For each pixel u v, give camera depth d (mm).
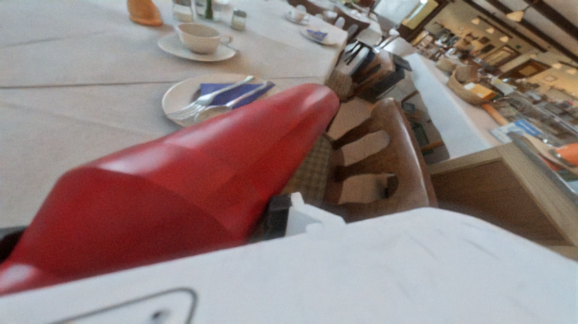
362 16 2521
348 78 1208
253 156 78
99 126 226
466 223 52
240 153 75
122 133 231
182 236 51
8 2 305
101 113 238
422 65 1661
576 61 5715
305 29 859
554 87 6117
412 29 7628
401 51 5321
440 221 53
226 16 629
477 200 620
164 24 443
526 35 6447
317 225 58
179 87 302
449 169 766
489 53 7924
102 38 331
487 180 630
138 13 385
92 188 50
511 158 601
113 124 234
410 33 7775
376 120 567
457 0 6407
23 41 266
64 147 198
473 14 6724
